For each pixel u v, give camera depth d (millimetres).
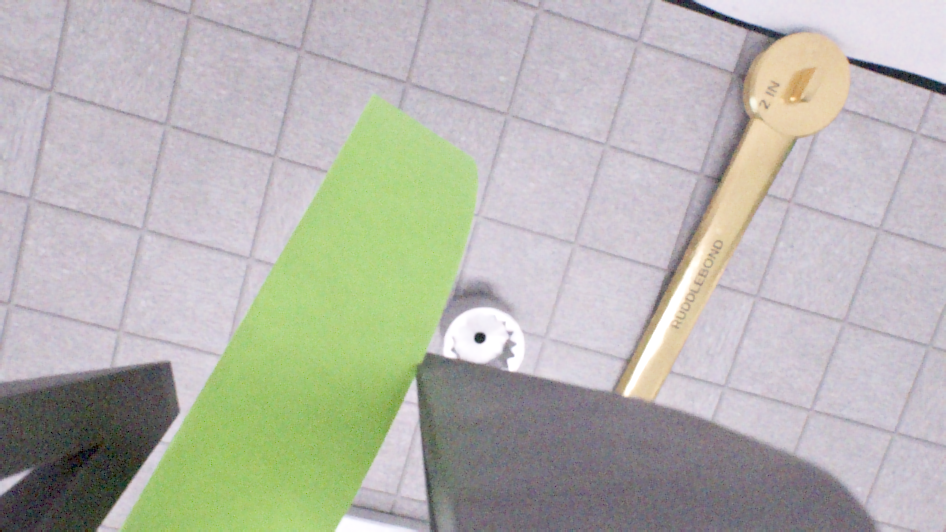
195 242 379
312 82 370
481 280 396
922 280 420
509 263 396
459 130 381
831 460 435
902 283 419
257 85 368
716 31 384
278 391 77
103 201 371
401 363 83
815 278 414
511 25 374
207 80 366
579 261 399
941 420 437
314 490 79
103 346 385
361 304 83
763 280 411
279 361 77
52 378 81
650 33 381
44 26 355
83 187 369
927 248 416
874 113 399
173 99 366
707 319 412
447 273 91
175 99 366
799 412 428
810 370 423
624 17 378
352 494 80
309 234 82
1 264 373
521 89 380
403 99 376
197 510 75
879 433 435
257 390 76
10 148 363
